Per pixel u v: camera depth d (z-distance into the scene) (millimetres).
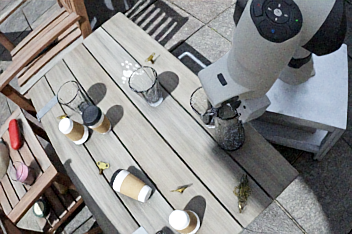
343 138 1186
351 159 1133
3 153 1048
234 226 673
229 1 1702
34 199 964
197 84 864
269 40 298
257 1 296
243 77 397
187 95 857
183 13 1745
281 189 679
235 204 695
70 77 1015
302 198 1135
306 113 876
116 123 879
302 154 1214
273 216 1140
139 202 759
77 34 1313
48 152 1418
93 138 878
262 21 294
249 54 336
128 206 761
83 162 852
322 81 905
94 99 940
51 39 1010
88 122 776
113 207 770
